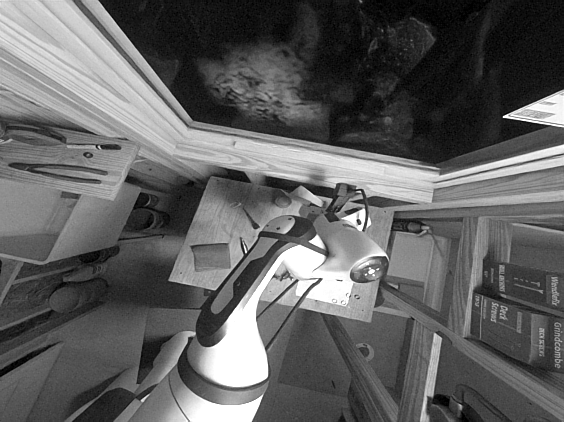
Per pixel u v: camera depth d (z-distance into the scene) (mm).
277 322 1443
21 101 559
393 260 1488
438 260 1428
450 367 1069
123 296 1477
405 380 492
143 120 407
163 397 172
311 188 1123
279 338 1423
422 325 496
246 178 1203
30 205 958
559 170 296
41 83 265
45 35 227
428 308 555
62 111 365
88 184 451
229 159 538
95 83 295
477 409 907
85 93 286
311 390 1362
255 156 540
